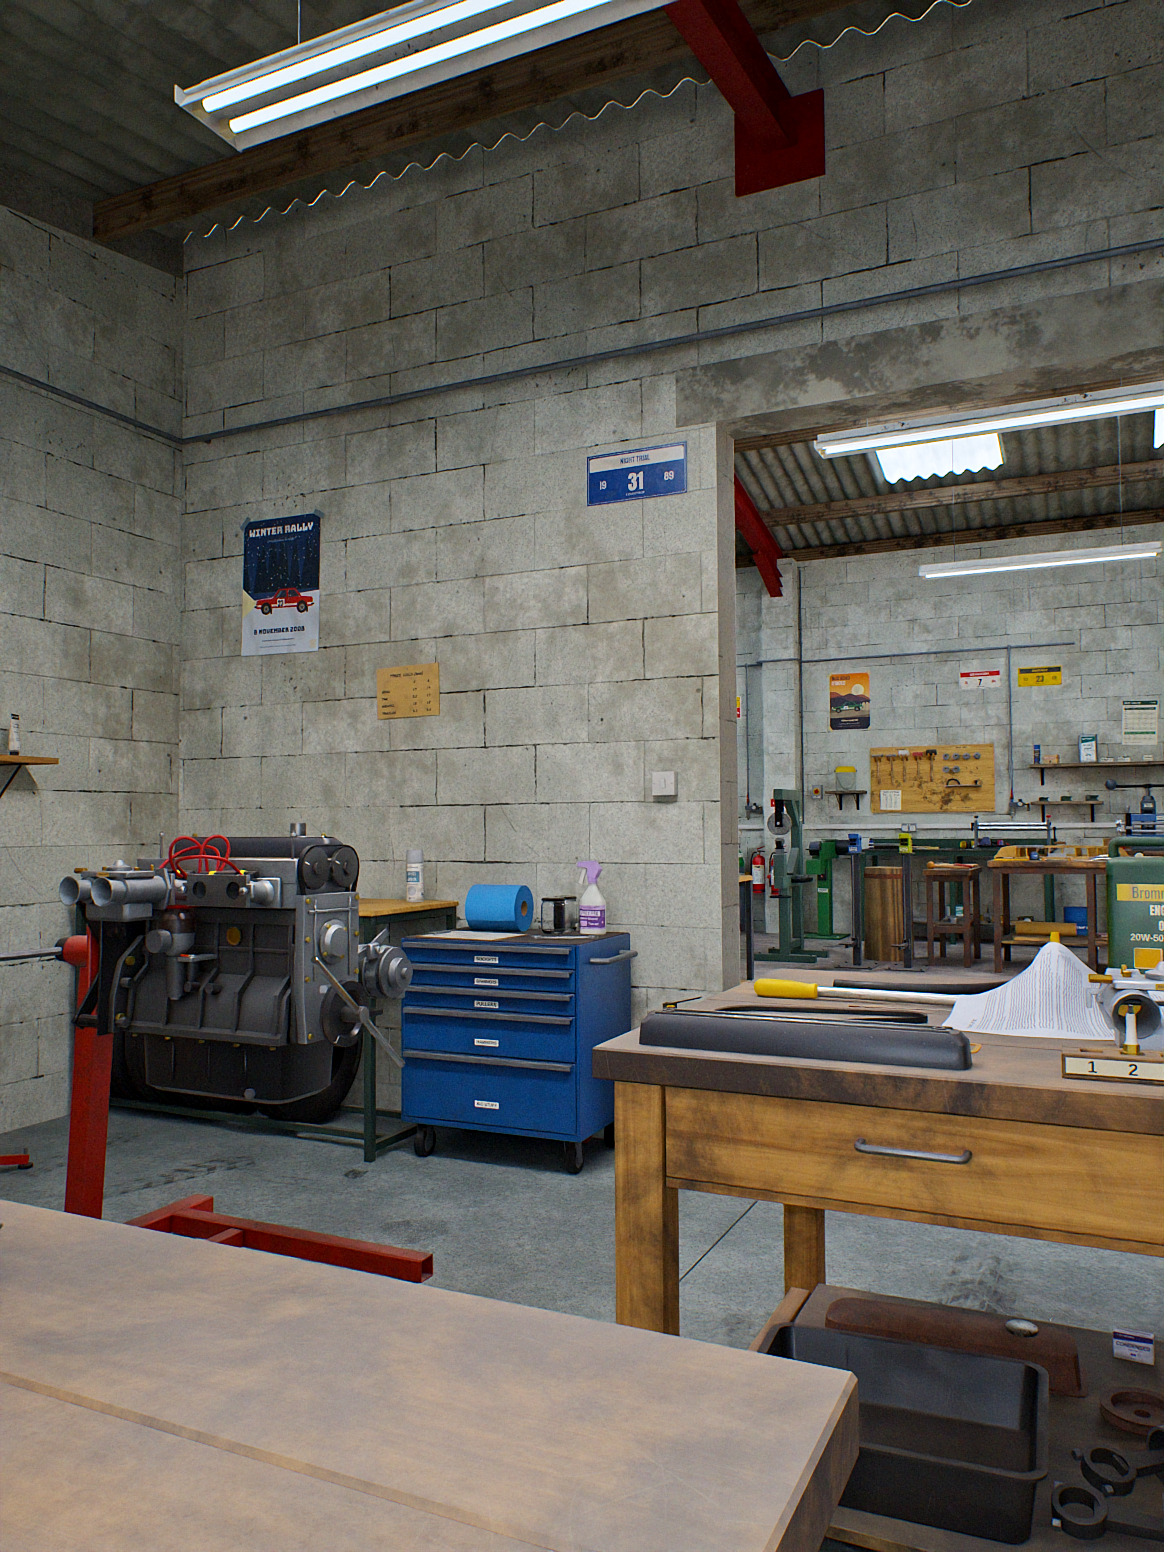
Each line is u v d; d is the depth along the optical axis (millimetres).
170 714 5116
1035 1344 1886
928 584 11717
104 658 4791
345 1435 541
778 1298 2758
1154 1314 2656
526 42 2454
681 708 4107
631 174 4269
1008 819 11300
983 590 11481
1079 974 1858
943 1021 1778
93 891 2240
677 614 4126
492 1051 3802
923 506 10952
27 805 4437
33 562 4487
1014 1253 3038
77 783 4652
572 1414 559
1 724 4341
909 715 11754
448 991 3853
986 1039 1627
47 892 4510
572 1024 3685
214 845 2560
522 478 4429
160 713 5063
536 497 4399
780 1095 1471
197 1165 3875
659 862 4121
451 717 4531
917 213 3802
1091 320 3552
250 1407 567
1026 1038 1633
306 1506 484
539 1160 3909
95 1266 751
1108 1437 1718
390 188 4755
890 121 3853
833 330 3912
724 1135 1527
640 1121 1569
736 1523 471
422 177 4686
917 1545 1464
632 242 4259
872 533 11986
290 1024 2308
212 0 3522
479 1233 3211
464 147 4567
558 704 4325
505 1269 2949
